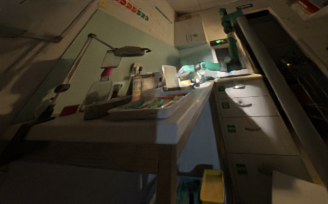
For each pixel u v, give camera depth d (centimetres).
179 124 22.3
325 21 163.5
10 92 36.3
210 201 55.1
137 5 118.9
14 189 32.8
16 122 35.6
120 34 85.7
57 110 44.6
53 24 50.2
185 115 26.2
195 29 198.8
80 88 53.5
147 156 21.7
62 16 54.1
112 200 54.1
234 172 76.8
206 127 96.0
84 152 25.5
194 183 69.4
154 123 22.8
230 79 111.9
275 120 86.0
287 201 53.4
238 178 74.8
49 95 43.7
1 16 38.0
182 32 204.1
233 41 105.5
